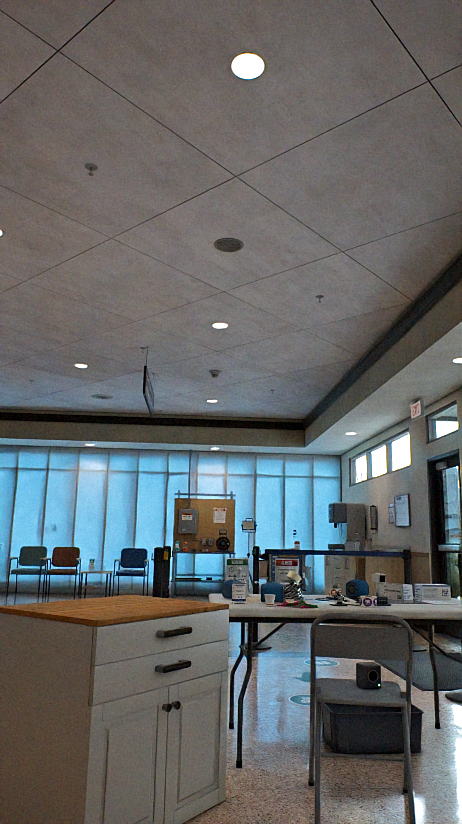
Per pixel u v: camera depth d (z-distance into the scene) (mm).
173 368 8220
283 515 11920
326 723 3232
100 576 11441
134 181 3921
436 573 7388
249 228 4482
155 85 3085
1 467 11700
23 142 3555
